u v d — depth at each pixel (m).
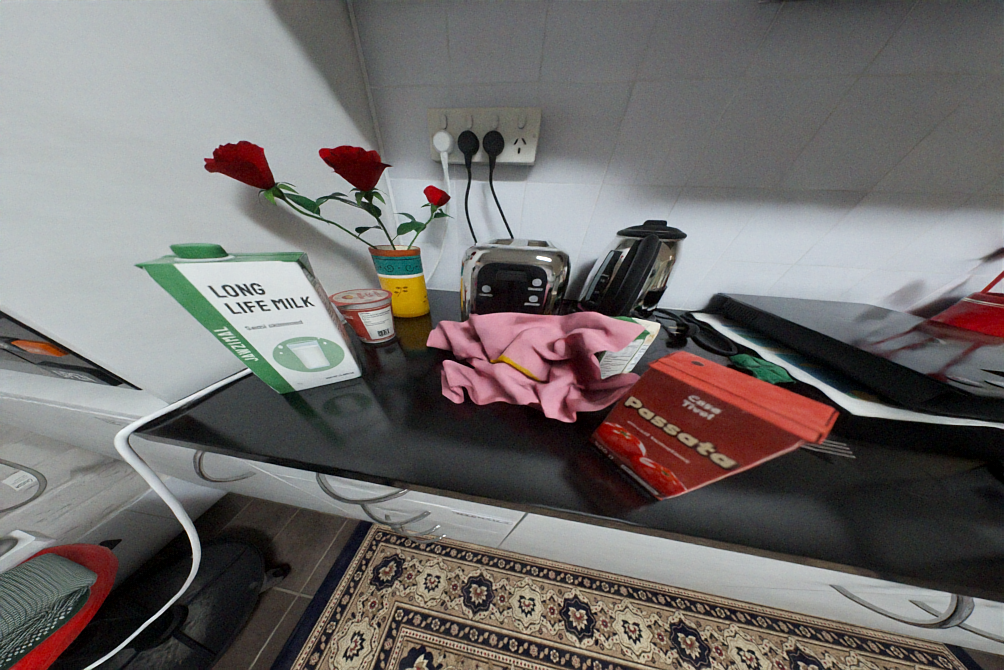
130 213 0.198
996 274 0.446
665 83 0.349
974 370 0.262
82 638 0.402
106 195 0.185
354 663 0.526
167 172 0.213
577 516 0.170
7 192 0.151
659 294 0.415
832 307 0.469
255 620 0.579
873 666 0.551
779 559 0.164
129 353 0.211
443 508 0.333
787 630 0.596
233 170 0.214
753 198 0.425
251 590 0.575
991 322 0.422
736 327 0.500
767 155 0.384
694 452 0.138
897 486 0.194
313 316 0.220
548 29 0.332
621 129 0.390
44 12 0.152
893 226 0.421
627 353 0.237
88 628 0.418
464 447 0.210
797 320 0.390
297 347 0.233
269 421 0.227
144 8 0.186
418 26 0.349
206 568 0.606
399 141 0.449
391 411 0.246
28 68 0.150
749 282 0.527
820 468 0.206
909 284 0.480
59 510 0.520
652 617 0.606
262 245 0.297
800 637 0.587
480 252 0.290
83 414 0.275
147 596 0.559
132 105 0.189
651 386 0.147
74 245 0.177
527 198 0.481
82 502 0.547
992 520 0.173
